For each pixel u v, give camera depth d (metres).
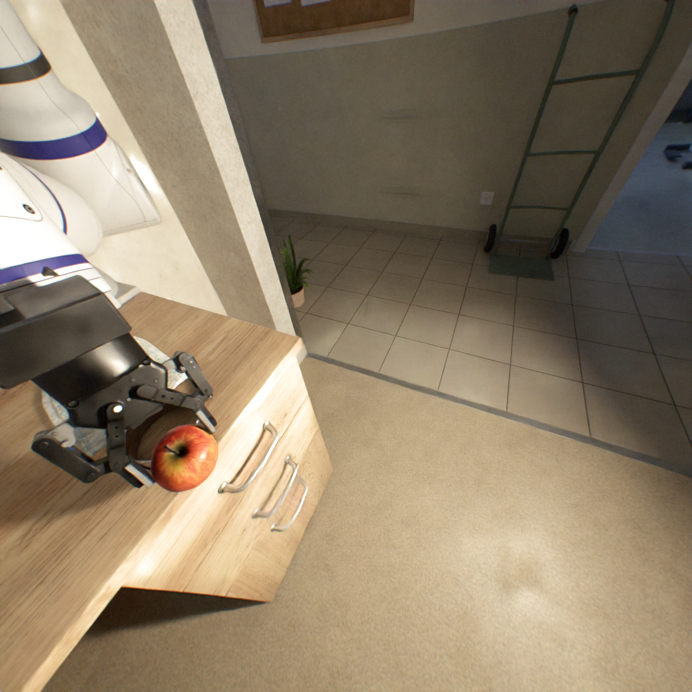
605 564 0.858
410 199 2.295
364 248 2.342
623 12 1.381
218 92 0.746
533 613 0.796
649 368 1.318
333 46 1.869
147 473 0.307
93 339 0.184
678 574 0.839
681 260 1.868
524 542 0.901
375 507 1.001
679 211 2.315
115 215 0.584
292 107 2.208
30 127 0.456
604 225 2.281
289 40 1.949
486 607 0.808
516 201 2.003
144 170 0.889
